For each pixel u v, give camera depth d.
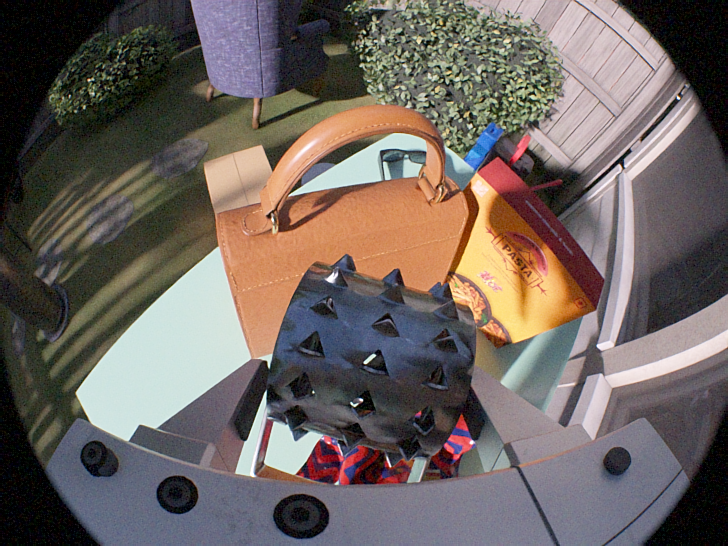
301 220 0.232
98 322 0.935
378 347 0.079
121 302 1.009
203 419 0.064
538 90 1.172
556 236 0.294
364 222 0.251
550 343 0.495
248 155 1.096
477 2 1.247
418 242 0.293
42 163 1.021
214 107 1.562
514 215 0.292
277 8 0.835
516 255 0.323
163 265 1.130
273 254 0.225
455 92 1.359
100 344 0.906
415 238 0.286
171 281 1.117
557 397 0.590
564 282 0.289
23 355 0.635
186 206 1.262
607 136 1.313
